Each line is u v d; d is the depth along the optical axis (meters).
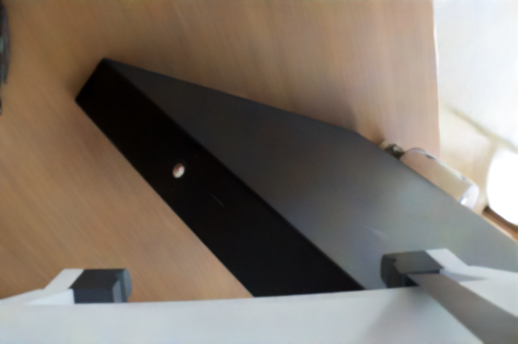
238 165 0.256
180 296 0.475
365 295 0.076
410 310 0.070
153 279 0.444
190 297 0.484
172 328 0.068
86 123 0.338
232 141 0.288
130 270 0.423
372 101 0.504
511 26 2.185
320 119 0.472
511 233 2.843
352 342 0.062
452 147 2.360
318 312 0.071
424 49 0.514
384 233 0.266
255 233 0.226
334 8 0.417
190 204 0.249
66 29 0.300
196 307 0.075
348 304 0.073
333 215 0.254
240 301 0.078
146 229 0.413
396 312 0.070
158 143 0.273
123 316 0.072
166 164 0.265
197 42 0.359
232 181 0.241
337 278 0.201
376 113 0.517
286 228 0.219
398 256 0.124
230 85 0.394
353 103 0.488
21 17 0.281
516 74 2.420
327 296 0.078
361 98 0.492
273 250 0.219
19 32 0.284
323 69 0.443
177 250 0.444
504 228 2.871
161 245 0.430
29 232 0.350
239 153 0.274
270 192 0.243
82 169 0.352
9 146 0.313
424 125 0.580
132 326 0.069
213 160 0.250
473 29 2.015
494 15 2.061
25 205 0.338
